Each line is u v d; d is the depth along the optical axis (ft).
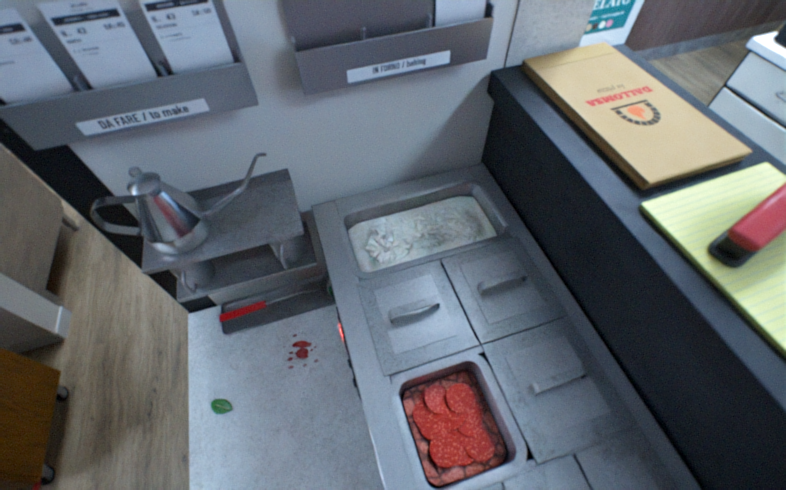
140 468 5.117
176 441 5.298
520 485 1.598
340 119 2.176
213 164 2.150
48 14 1.400
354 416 2.687
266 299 3.231
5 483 4.373
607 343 1.964
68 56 1.521
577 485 1.594
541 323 2.013
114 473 5.089
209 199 2.304
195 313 3.175
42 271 6.230
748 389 1.221
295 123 2.106
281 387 2.813
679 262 1.432
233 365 2.915
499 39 2.089
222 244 2.107
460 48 1.961
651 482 1.592
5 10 1.357
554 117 1.946
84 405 5.601
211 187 2.243
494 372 1.872
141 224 1.938
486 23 1.897
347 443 2.589
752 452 1.344
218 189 2.270
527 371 1.867
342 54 1.794
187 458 5.174
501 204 2.521
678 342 1.526
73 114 1.635
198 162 2.110
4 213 5.803
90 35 1.481
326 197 2.642
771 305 1.295
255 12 1.622
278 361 2.925
